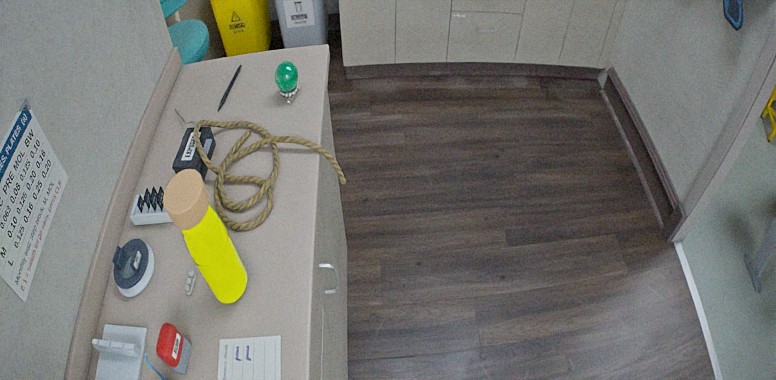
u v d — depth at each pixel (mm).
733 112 1116
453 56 2108
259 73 868
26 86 364
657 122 1692
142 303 552
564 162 1893
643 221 1688
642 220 1691
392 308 1486
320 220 813
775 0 773
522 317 1454
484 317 1461
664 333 1363
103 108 584
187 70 893
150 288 569
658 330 1374
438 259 1602
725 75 1143
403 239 1654
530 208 1738
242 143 746
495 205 1748
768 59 862
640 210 1725
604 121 2076
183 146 687
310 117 783
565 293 1502
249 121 780
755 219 1667
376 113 2069
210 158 718
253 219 636
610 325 1410
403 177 1834
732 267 1503
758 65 924
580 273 1549
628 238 1637
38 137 399
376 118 2048
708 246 1586
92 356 490
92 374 473
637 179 1837
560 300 1486
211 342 527
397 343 1410
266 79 855
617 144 1976
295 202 668
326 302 843
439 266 1584
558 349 1374
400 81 2215
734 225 1651
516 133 1999
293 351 527
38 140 399
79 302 490
